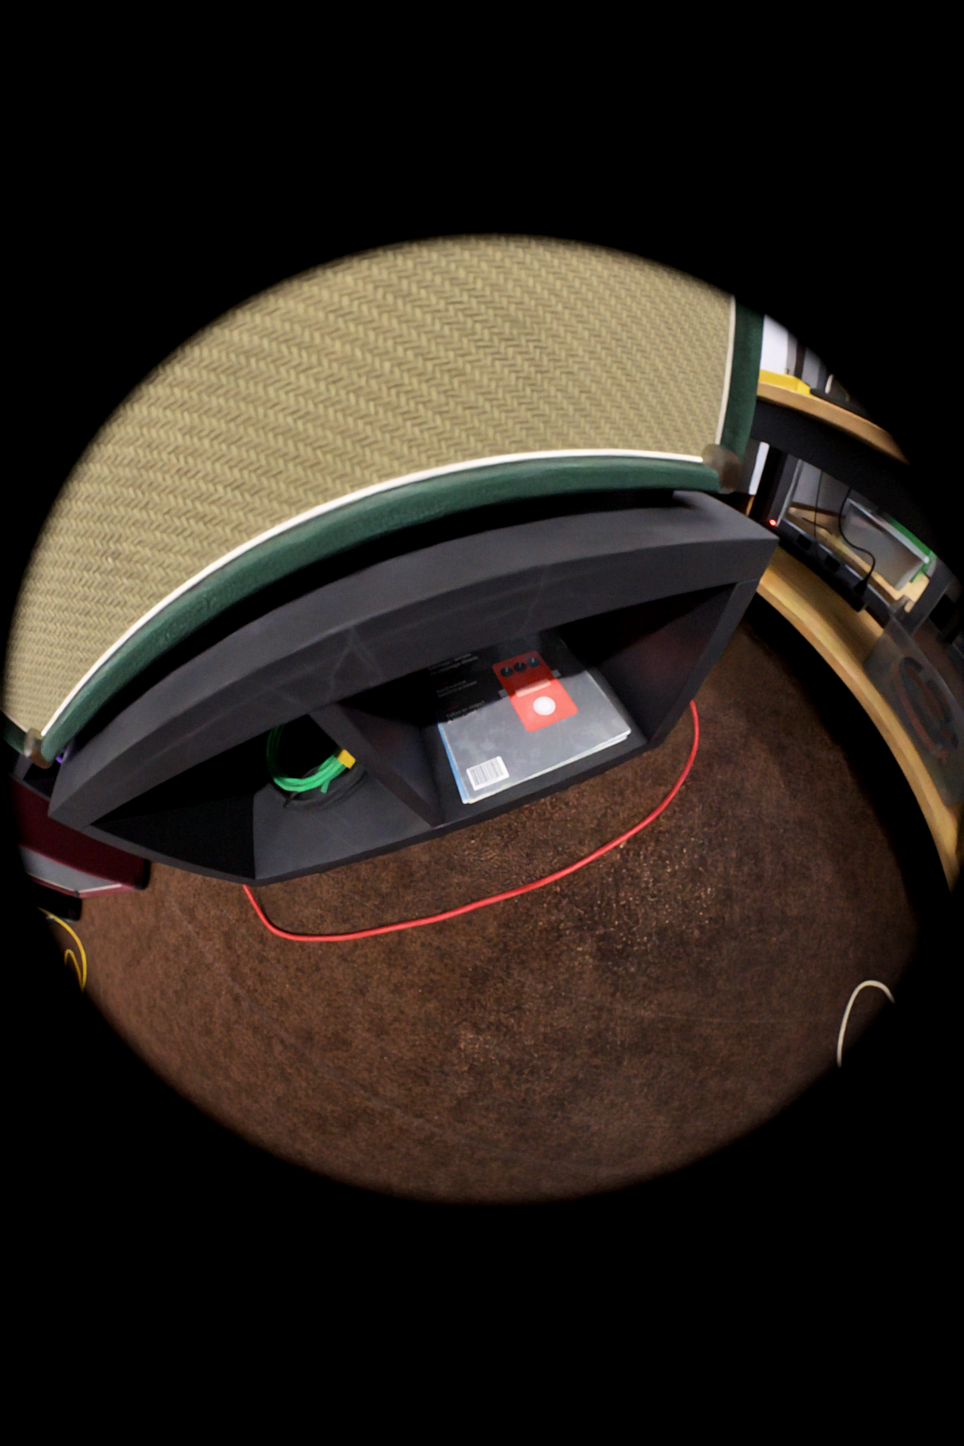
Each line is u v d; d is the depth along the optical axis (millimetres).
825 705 377
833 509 600
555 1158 110
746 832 303
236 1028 199
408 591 110
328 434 75
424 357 61
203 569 90
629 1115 137
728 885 274
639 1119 130
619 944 264
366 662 120
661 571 132
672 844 314
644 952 254
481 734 368
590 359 71
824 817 283
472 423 90
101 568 55
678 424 102
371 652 117
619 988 236
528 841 339
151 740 95
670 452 117
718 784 343
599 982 244
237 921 292
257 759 394
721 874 283
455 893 314
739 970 214
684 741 382
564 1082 180
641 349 65
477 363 68
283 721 126
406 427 84
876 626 309
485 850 339
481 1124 151
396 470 97
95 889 253
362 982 259
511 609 125
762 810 312
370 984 258
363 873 332
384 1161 104
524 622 134
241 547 92
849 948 169
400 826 326
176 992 208
